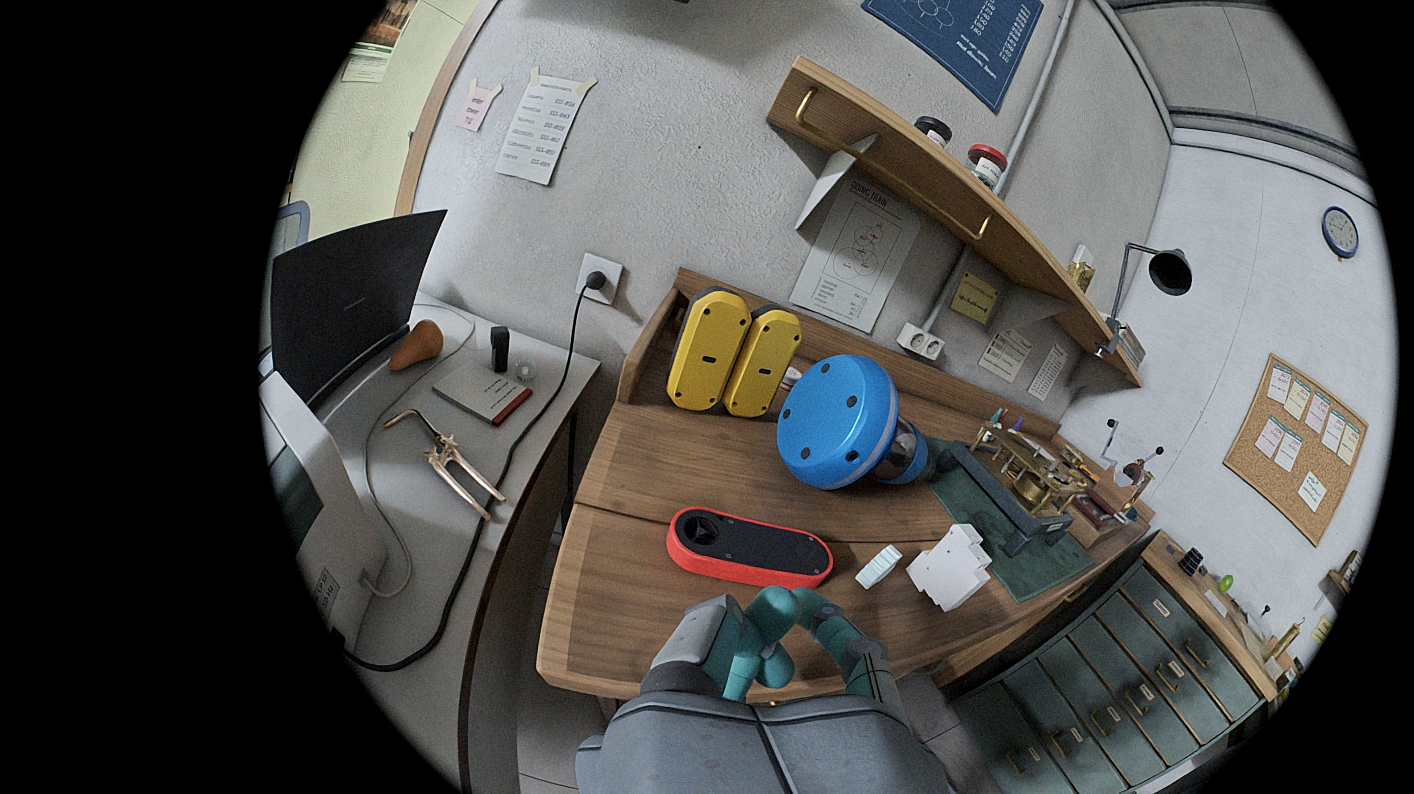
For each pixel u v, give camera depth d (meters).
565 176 0.441
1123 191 0.862
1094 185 0.807
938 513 0.380
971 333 0.880
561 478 0.571
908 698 0.754
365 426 0.129
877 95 0.550
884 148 0.442
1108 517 0.466
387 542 0.086
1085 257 0.876
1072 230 0.851
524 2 0.203
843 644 0.108
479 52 0.216
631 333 0.610
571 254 0.506
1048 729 0.420
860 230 0.668
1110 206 0.867
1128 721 0.254
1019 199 0.748
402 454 0.165
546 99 0.353
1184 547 0.603
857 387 0.292
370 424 0.138
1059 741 0.363
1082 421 1.174
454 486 0.196
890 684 0.081
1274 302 0.452
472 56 0.210
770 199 0.590
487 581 0.158
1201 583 0.384
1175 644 0.300
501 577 0.246
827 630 0.119
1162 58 0.529
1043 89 0.599
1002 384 1.016
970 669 0.763
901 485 0.409
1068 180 0.769
